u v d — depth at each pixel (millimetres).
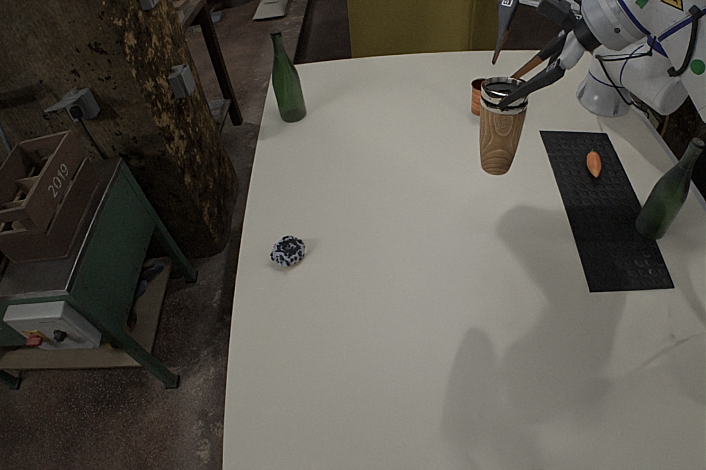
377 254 1042
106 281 1173
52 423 1405
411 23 2262
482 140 775
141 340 1469
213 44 2048
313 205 1131
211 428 1466
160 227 1545
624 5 493
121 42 1074
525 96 697
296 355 885
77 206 1080
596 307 969
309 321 932
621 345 913
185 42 1533
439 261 1034
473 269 1023
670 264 1046
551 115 1395
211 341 1672
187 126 1566
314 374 862
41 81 1082
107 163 1263
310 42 3302
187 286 1822
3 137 1015
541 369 880
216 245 1891
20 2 868
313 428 797
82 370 1553
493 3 2324
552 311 961
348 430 798
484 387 856
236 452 760
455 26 2138
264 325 922
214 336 1686
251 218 1101
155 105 1307
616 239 1083
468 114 1379
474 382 862
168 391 1536
